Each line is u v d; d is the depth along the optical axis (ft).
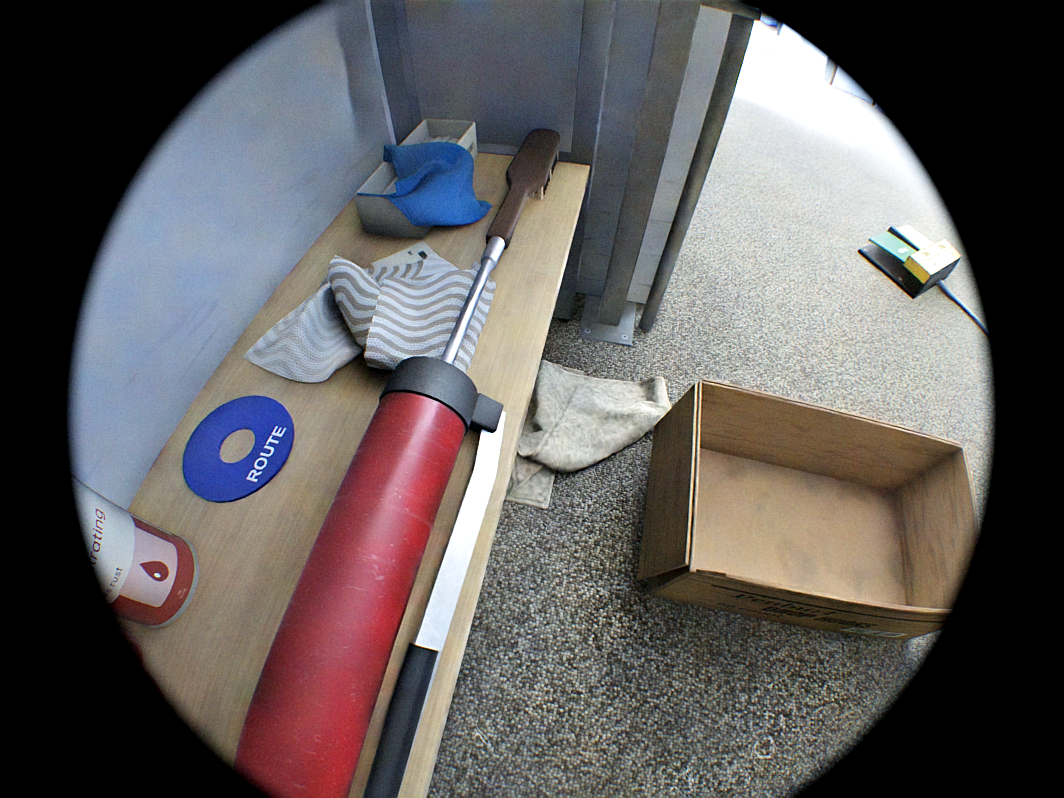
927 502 1.665
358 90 1.644
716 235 3.078
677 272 2.814
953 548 1.419
